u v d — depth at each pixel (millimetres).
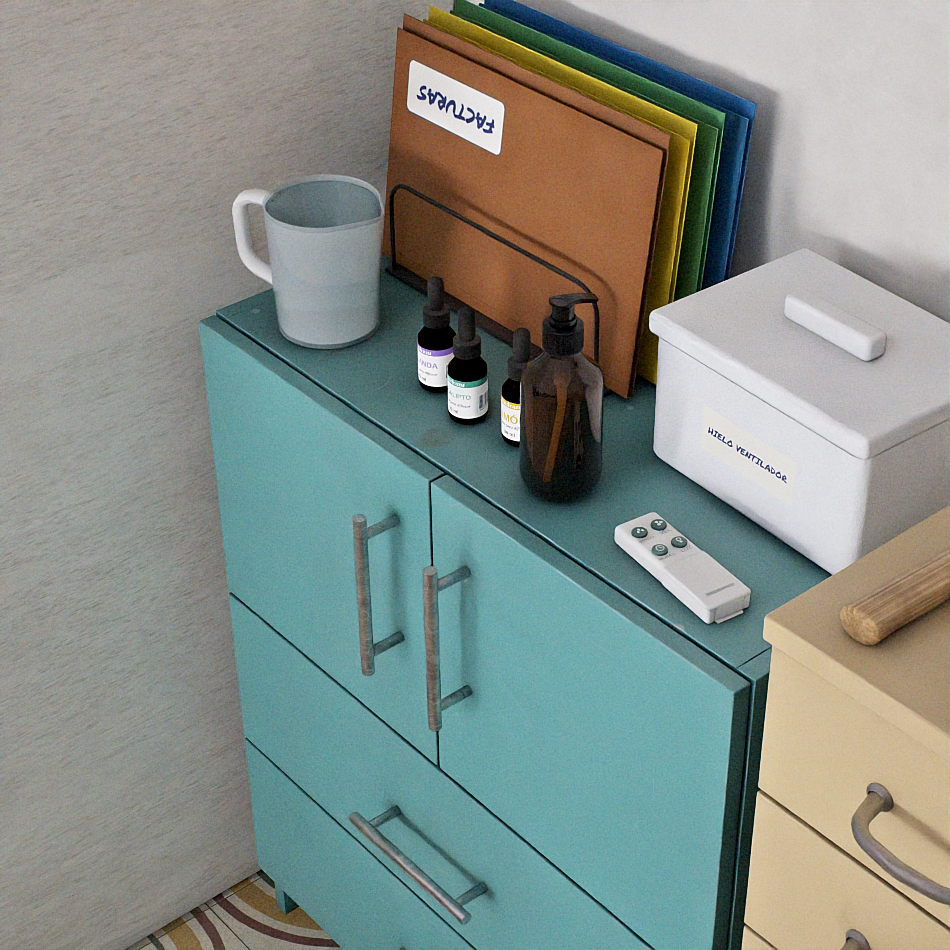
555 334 1449
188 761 2108
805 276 1543
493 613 1557
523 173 1662
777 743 1307
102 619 1931
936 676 1201
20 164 1636
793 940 1383
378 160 1899
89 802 2036
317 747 1929
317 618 1816
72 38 1615
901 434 1373
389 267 1833
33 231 1675
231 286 1848
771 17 1565
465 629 1603
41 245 1686
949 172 1482
